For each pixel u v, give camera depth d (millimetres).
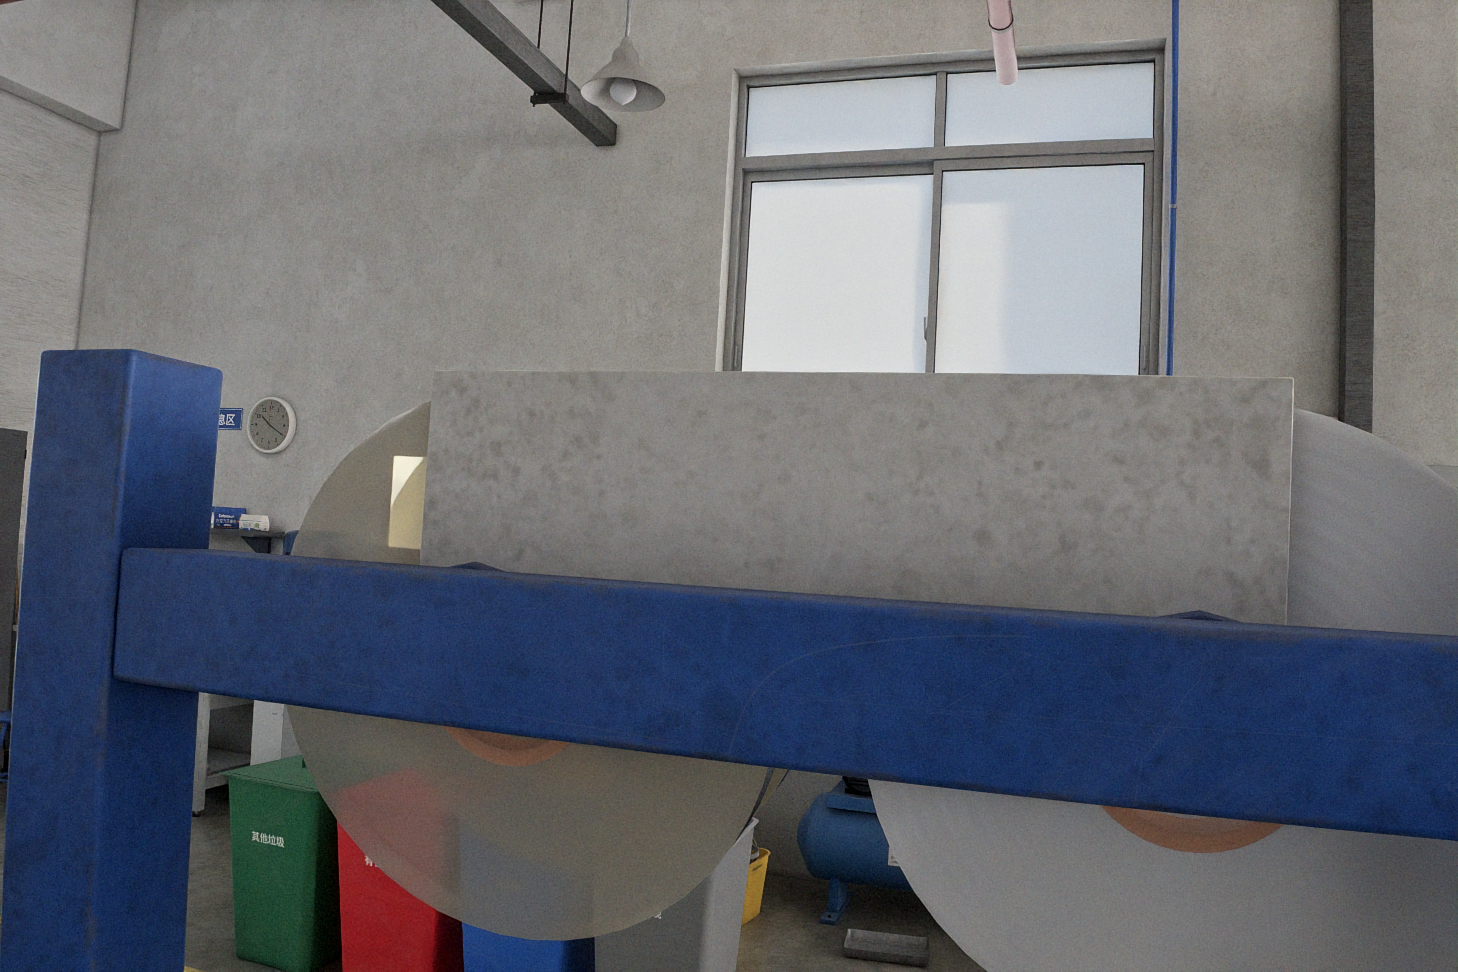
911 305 4772
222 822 4866
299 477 5526
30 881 392
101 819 386
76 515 395
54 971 386
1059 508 336
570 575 386
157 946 412
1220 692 274
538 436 394
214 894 3924
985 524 343
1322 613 325
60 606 395
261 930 3326
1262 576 317
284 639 364
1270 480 318
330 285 5544
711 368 4869
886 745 300
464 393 405
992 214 4656
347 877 3205
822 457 361
